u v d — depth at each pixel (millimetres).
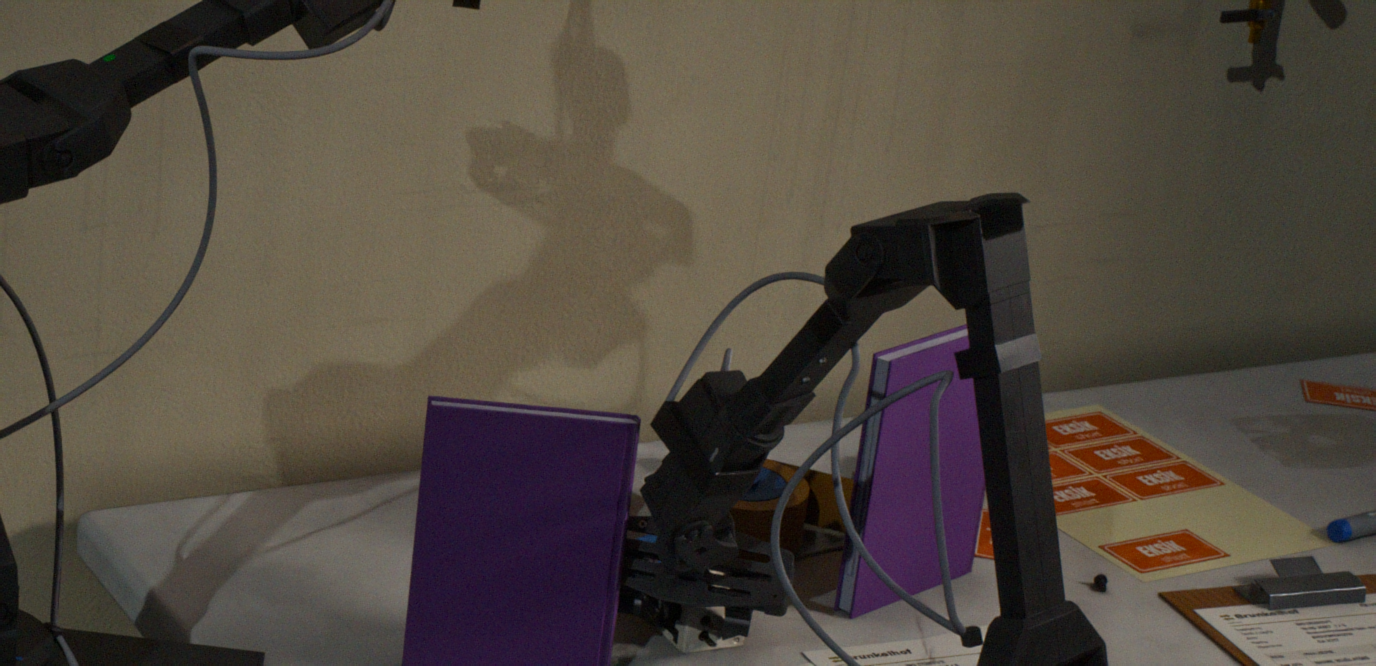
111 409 2666
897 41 2815
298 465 2755
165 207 2613
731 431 2222
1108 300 3016
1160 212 2998
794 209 2844
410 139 2673
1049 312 2995
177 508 2667
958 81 2856
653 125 2756
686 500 2269
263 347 2697
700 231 2816
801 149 2822
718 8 2735
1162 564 2665
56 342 2624
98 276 2615
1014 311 2046
